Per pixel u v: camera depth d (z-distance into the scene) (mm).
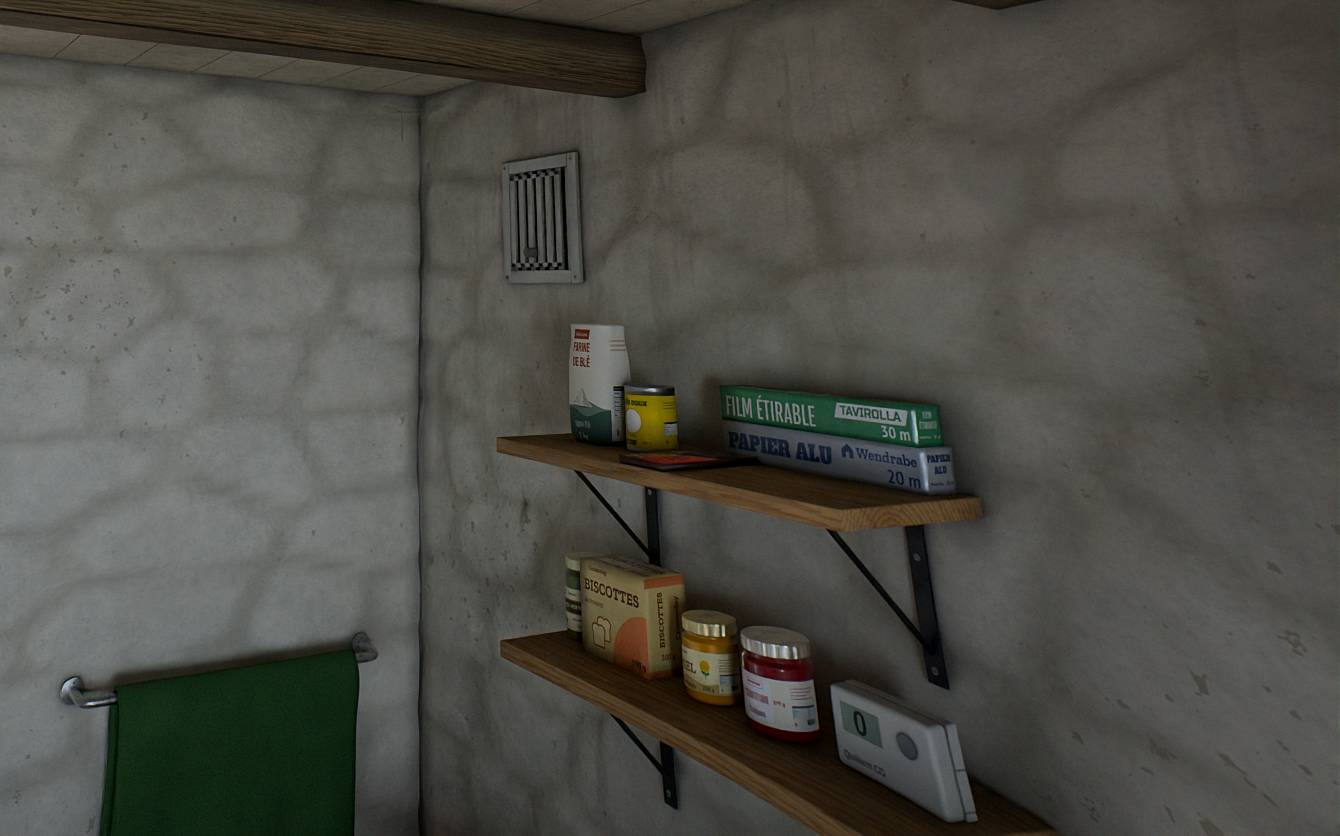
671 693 1427
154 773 1838
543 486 1954
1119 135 1185
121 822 1800
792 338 1528
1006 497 1244
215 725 1895
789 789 1181
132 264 2115
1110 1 1210
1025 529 1221
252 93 2315
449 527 2198
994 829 1162
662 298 1752
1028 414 1233
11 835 1825
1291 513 1046
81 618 1938
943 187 1357
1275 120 1075
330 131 2390
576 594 1637
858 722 1235
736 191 1645
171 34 1492
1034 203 1264
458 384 2225
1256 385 1076
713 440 1628
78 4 1423
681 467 1401
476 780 2011
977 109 1330
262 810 1904
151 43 1987
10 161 2058
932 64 1389
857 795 1184
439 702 2142
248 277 2222
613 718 1590
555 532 1910
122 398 2056
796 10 1591
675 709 1374
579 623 1625
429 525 2251
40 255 2049
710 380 1640
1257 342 1077
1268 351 1070
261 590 2102
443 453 2266
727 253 1653
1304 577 1041
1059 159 1239
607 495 1807
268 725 1938
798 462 1410
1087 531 1175
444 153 2391
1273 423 1058
